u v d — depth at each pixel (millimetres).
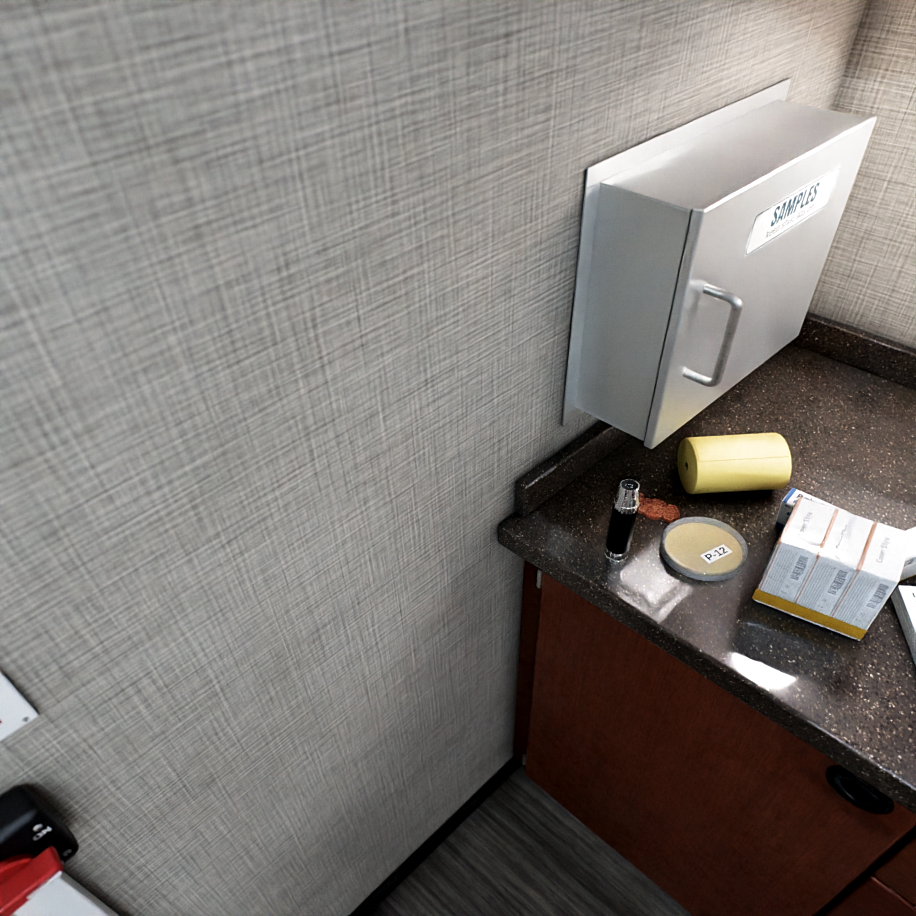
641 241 725
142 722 670
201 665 686
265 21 426
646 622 836
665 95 727
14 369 429
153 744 697
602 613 955
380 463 716
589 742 1190
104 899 773
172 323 485
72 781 646
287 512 659
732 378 932
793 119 827
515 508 951
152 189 431
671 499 966
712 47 740
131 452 514
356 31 468
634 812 1218
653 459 1022
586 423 980
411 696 1041
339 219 534
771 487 943
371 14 469
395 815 1238
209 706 727
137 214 432
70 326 439
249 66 433
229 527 619
